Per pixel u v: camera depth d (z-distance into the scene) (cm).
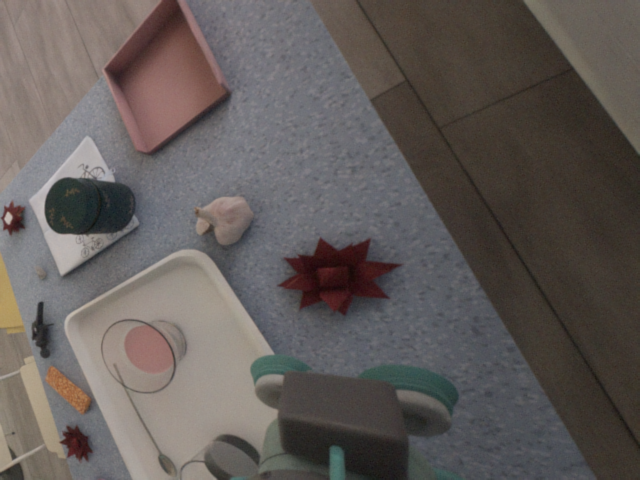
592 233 51.9
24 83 157.3
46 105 147.4
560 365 55.9
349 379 11.7
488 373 23.3
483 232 60.0
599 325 52.6
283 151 30.8
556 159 53.4
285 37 29.4
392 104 66.4
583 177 51.8
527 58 54.1
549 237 54.9
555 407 56.8
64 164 52.8
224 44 33.3
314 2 73.3
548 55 52.6
